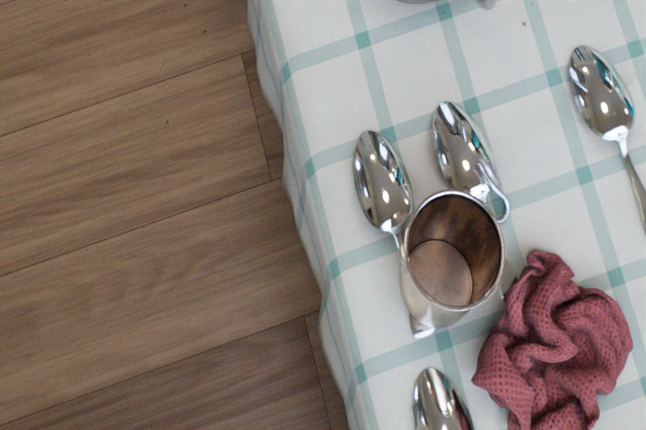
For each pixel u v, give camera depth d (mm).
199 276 1702
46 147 1756
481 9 985
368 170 937
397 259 932
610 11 983
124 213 1728
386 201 925
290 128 1000
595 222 938
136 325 1686
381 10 987
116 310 1692
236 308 1689
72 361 1674
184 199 1732
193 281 1700
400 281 912
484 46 977
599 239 934
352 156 955
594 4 985
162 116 1765
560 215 939
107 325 1686
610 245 933
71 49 1795
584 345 906
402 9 987
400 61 975
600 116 942
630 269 927
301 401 1654
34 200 1735
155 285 1700
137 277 1703
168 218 1725
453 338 916
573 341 901
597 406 885
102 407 1657
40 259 1712
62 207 1732
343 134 959
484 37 979
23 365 1674
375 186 930
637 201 939
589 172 948
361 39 980
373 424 910
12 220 1728
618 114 940
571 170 949
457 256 930
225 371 1667
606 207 941
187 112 1766
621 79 959
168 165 1746
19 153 1754
